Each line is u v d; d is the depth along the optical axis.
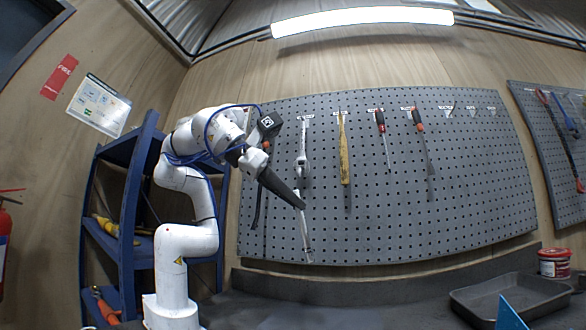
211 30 1.718
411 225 0.509
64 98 0.416
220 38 1.498
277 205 0.676
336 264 0.542
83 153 0.564
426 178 0.541
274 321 0.383
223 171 0.780
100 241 0.351
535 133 0.371
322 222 0.607
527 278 0.182
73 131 0.495
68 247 0.388
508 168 0.411
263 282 0.592
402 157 0.594
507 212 0.367
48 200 0.334
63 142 0.437
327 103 0.763
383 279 0.505
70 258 0.379
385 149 0.570
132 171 0.362
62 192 0.419
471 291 0.293
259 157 0.290
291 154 0.731
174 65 1.254
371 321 0.352
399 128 0.631
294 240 0.612
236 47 1.263
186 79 1.354
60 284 0.276
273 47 1.099
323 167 0.673
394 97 0.679
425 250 0.462
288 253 0.601
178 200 0.894
